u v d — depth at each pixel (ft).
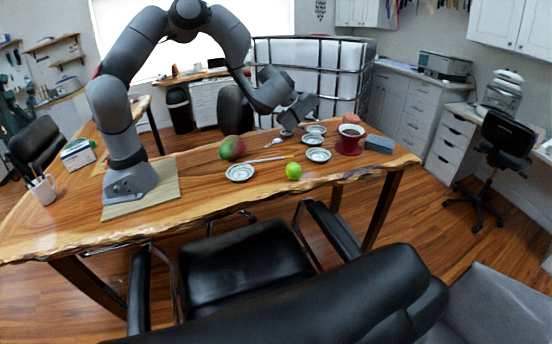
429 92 5.644
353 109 5.450
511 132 3.011
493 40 3.783
